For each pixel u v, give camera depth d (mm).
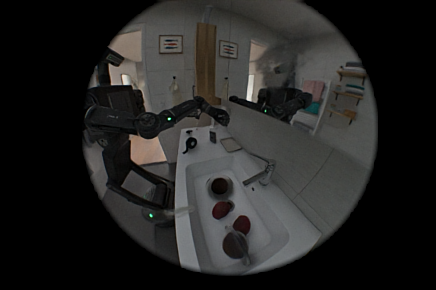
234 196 428
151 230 529
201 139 731
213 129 915
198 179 511
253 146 537
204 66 759
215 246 218
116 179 373
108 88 233
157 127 287
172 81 996
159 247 412
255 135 505
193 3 613
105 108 184
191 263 116
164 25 647
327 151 189
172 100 1062
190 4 612
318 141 213
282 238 198
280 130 343
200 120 1378
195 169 505
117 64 274
